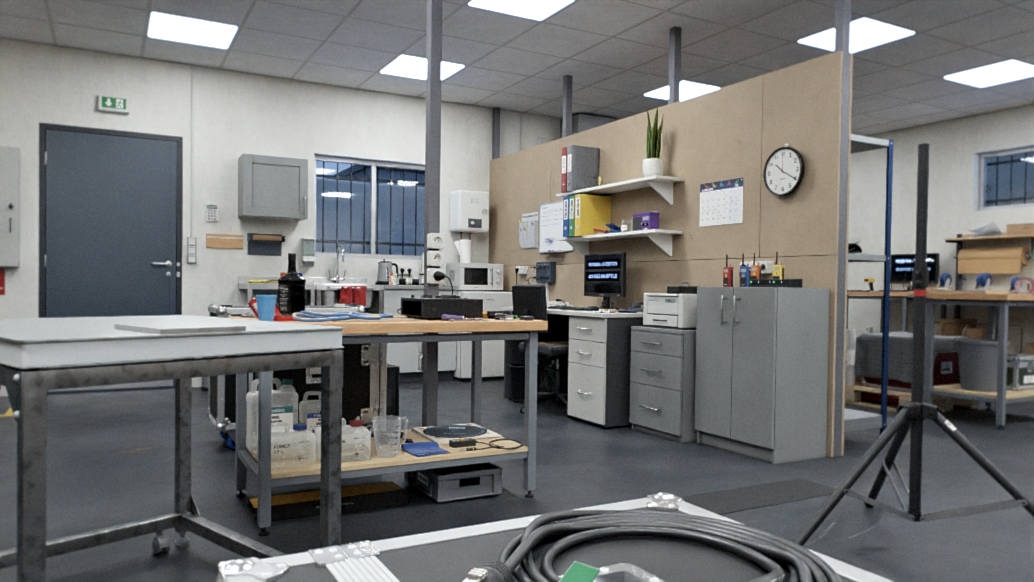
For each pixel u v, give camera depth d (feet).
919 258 8.299
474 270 23.206
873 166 28.485
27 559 4.712
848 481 8.039
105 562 7.815
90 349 4.961
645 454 13.245
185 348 5.449
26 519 4.702
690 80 21.464
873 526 9.378
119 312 19.944
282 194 20.967
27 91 18.822
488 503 10.129
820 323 13.103
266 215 20.747
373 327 9.167
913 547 8.629
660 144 16.990
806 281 13.692
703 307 14.047
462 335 9.877
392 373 14.966
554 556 1.867
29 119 18.856
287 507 9.444
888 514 9.892
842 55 13.094
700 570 1.838
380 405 11.867
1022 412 18.516
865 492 10.955
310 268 22.344
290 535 8.732
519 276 23.288
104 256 19.743
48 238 19.126
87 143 19.492
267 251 21.695
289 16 16.771
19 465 4.728
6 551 7.083
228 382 12.821
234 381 12.868
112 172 19.784
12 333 5.211
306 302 22.153
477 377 11.951
